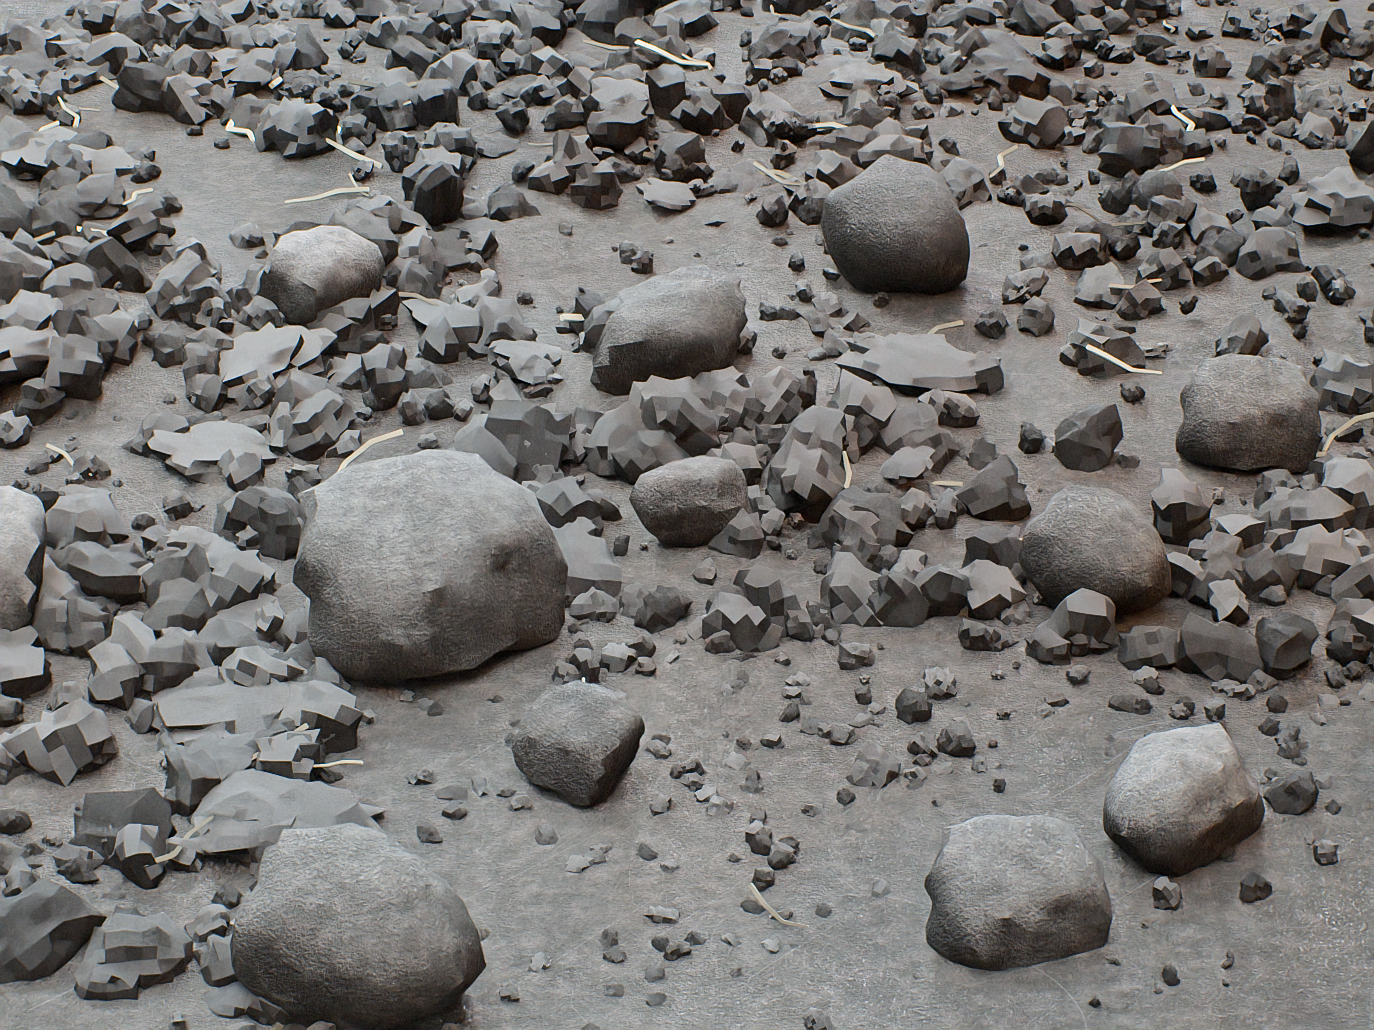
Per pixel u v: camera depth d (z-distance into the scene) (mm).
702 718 1142
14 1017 978
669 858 1061
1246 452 1307
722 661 1176
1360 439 1345
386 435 1312
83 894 1041
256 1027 973
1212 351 1419
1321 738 1128
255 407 1363
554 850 1067
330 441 1320
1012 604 1205
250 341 1395
